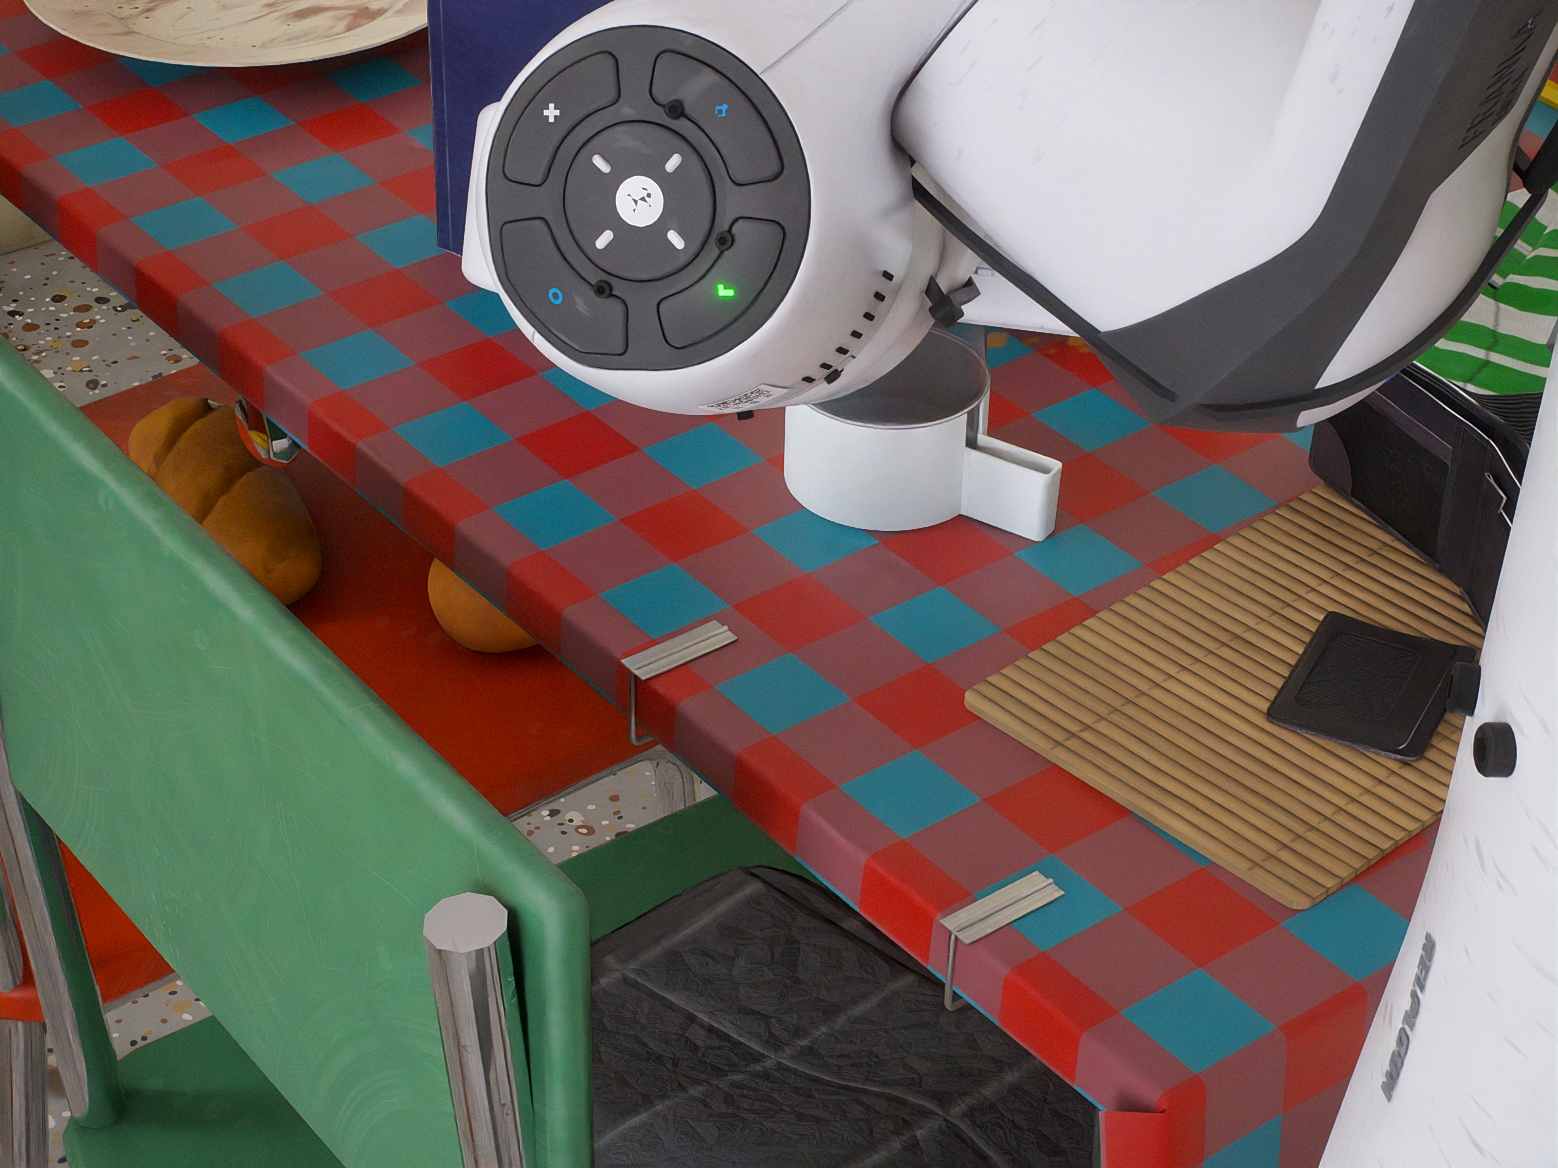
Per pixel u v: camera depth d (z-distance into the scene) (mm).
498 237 673
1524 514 359
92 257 1232
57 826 1131
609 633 1021
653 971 1340
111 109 1302
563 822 2134
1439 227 658
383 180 1258
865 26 662
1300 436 1122
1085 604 1039
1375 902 924
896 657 1014
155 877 1064
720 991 1330
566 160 662
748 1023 1312
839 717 988
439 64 1171
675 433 1116
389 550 1588
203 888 1029
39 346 2604
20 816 1167
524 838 849
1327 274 652
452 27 1158
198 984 1064
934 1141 1218
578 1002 845
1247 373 680
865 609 1034
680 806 1548
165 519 963
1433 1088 379
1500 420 1013
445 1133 931
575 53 660
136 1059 1297
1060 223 688
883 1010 1320
